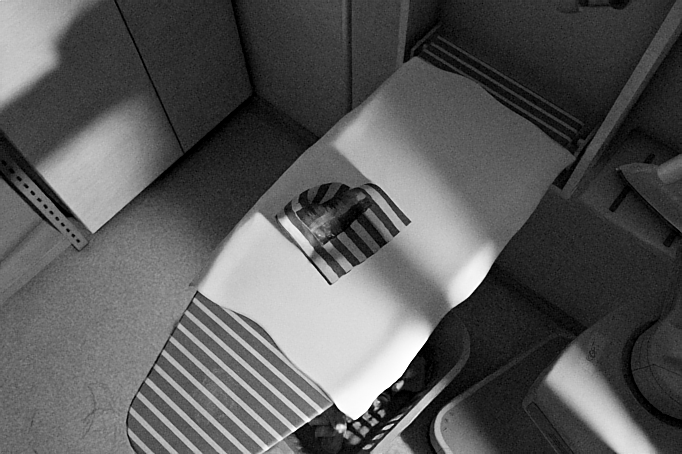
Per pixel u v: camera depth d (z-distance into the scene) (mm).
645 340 858
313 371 925
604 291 1577
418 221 1035
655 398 841
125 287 1925
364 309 968
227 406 904
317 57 1697
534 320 1871
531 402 897
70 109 1530
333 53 1628
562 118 1127
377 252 1011
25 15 1284
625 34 985
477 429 1491
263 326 956
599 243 1445
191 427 892
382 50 1471
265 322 959
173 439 884
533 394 881
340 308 969
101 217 1880
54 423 1745
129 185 1895
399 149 1098
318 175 1075
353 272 995
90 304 1901
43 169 1578
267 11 1700
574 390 877
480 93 1151
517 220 1045
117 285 1928
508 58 1197
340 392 908
